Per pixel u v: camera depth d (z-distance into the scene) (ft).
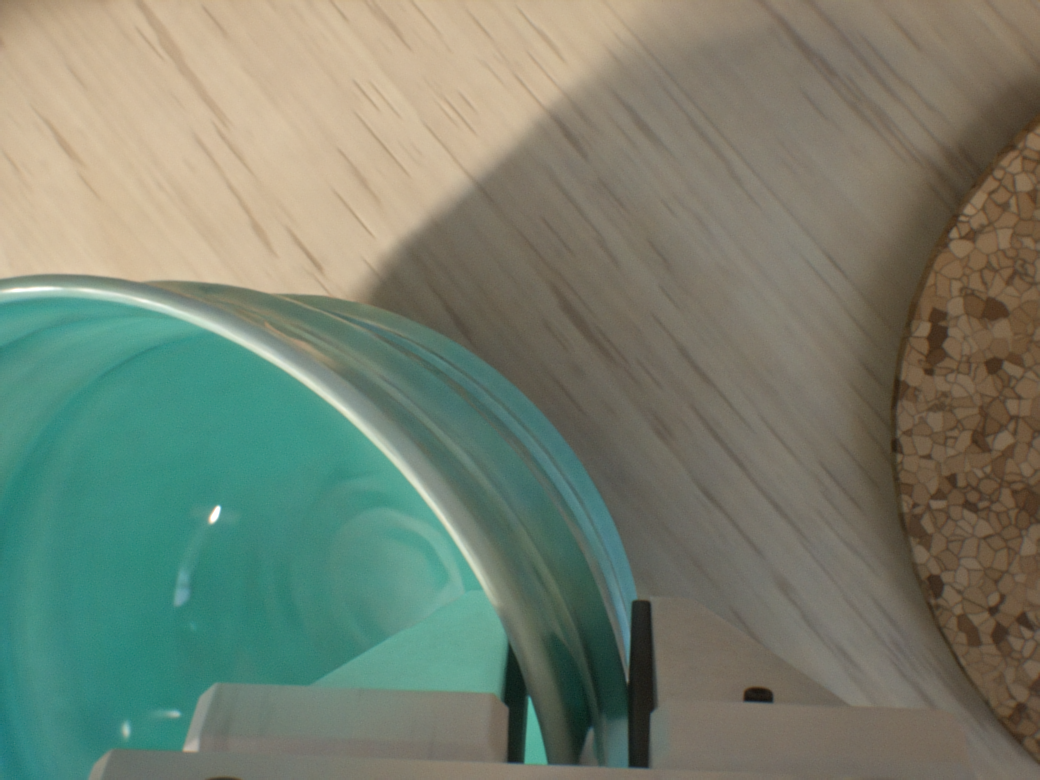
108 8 1.029
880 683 0.946
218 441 0.996
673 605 0.822
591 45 0.934
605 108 0.938
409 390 0.810
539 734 0.969
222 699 0.686
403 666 0.751
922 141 0.885
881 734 0.676
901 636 0.937
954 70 0.874
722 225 0.928
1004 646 0.897
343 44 0.983
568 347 0.971
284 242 1.018
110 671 1.010
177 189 1.036
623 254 0.950
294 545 1.019
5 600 0.977
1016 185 0.853
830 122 0.899
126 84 1.035
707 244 0.933
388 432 0.746
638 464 0.970
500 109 0.958
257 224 1.022
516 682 0.776
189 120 1.025
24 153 1.067
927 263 0.878
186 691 1.026
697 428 0.954
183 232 1.040
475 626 0.793
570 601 0.809
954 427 0.885
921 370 0.885
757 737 0.673
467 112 0.965
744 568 0.960
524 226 0.966
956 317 0.875
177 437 0.988
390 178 0.988
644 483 0.970
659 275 0.945
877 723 0.682
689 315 0.944
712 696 0.732
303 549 1.018
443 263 0.987
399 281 0.998
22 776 0.979
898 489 0.902
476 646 0.772
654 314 0.950
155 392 0.962
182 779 0.626
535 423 0.889
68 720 0.998
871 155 0.895
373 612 1.015
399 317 0.902
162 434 0.983
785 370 0.931
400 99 0.977
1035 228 0.854
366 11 0.974
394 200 0.990
